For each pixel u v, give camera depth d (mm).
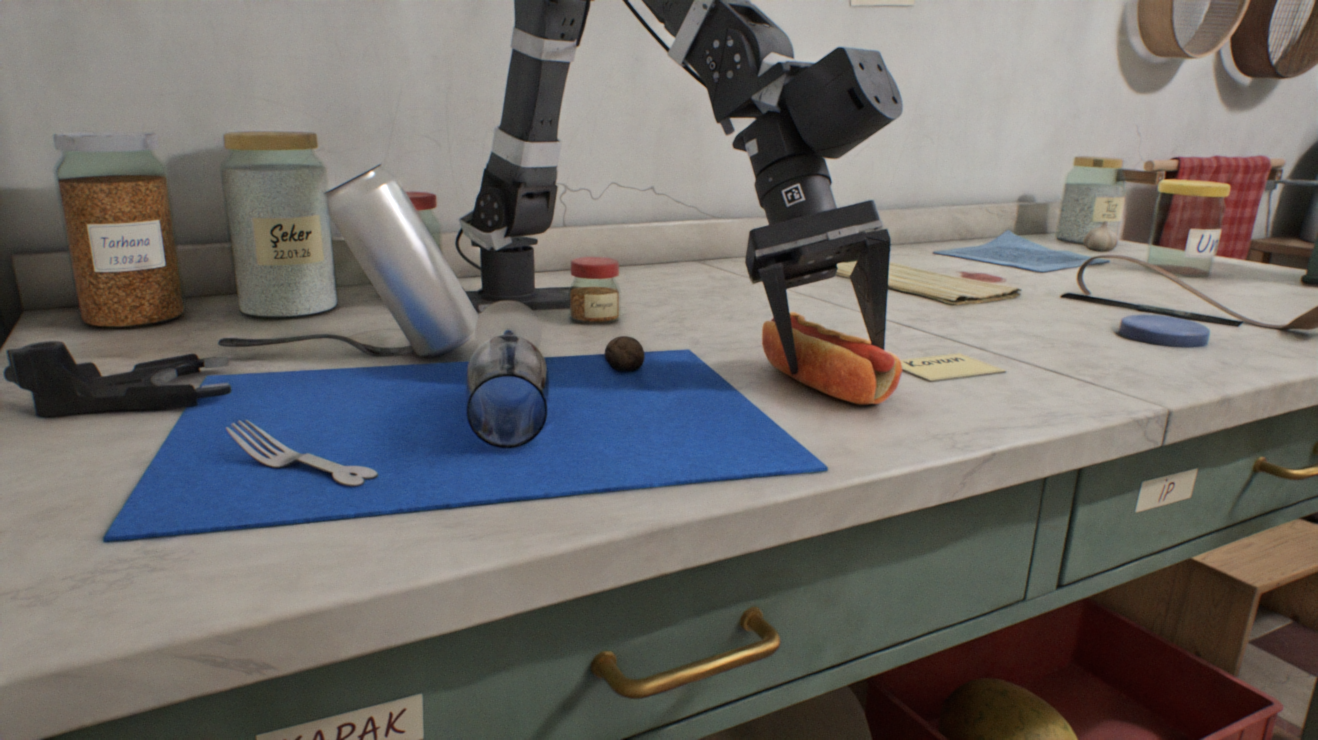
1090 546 764
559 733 540
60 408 637
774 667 616
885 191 1494
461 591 446
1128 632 1354
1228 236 1858
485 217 954
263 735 447
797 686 636
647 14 1203
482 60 1116
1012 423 670
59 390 634
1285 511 931
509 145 914
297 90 1026
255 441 595
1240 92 1887
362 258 754
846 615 637
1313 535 1872
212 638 392
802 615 614
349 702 465
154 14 938
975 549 687
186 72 967
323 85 1038
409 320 771
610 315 933
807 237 680
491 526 490
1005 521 695
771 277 679
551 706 531
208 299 1010
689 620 565
